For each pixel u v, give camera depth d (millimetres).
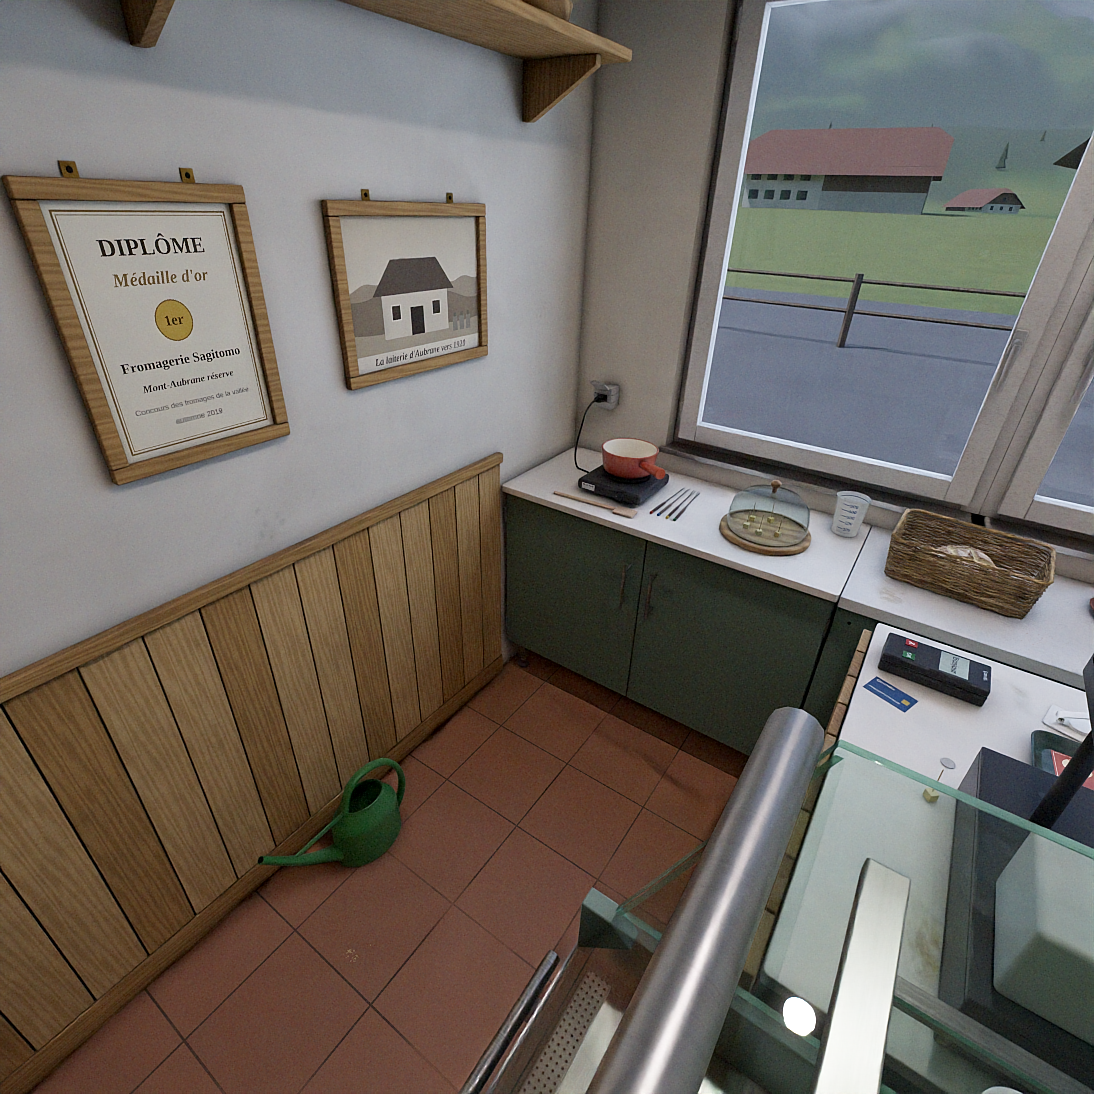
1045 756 1058
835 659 1671
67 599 1086
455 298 1640
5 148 844
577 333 2224
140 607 1199
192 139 1026
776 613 1709
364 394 1497
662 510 1940
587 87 1840
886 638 1344
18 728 1073
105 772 1232
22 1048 1268
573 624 2204
